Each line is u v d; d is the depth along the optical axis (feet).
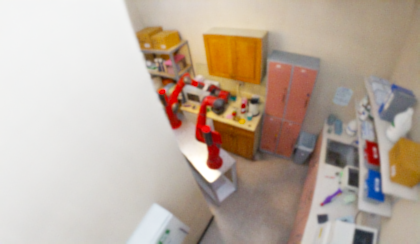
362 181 3.649
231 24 6.759
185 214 4.830
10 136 0.946
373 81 4.639
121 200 2.462
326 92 6.678
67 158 1.567
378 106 4.040
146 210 3.109
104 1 1.452
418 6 2.272
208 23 7.205
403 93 2.995
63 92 1.395
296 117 7.170
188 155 6.951
